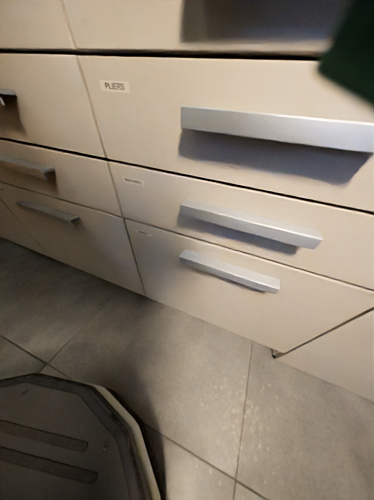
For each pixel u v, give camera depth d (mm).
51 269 761
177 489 341
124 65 175
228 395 466
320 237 198
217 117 155
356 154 154
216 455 380
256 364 532
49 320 582
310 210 201
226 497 339
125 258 454
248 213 233
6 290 657
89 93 206
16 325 559
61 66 198
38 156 315
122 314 623
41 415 243
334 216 195
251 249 273
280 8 120
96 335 557
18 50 210
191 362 520
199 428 411
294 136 144
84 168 292
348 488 360
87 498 195
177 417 422
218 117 155
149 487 247
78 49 182
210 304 447
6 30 194
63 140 269
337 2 110
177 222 294
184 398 452
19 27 187
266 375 511
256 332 455
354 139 132
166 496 333
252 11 125
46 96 230
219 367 517
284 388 489
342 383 465
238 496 340
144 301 674
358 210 190
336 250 221
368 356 344
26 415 242
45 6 167
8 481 199
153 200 282
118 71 180
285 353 480
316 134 138
